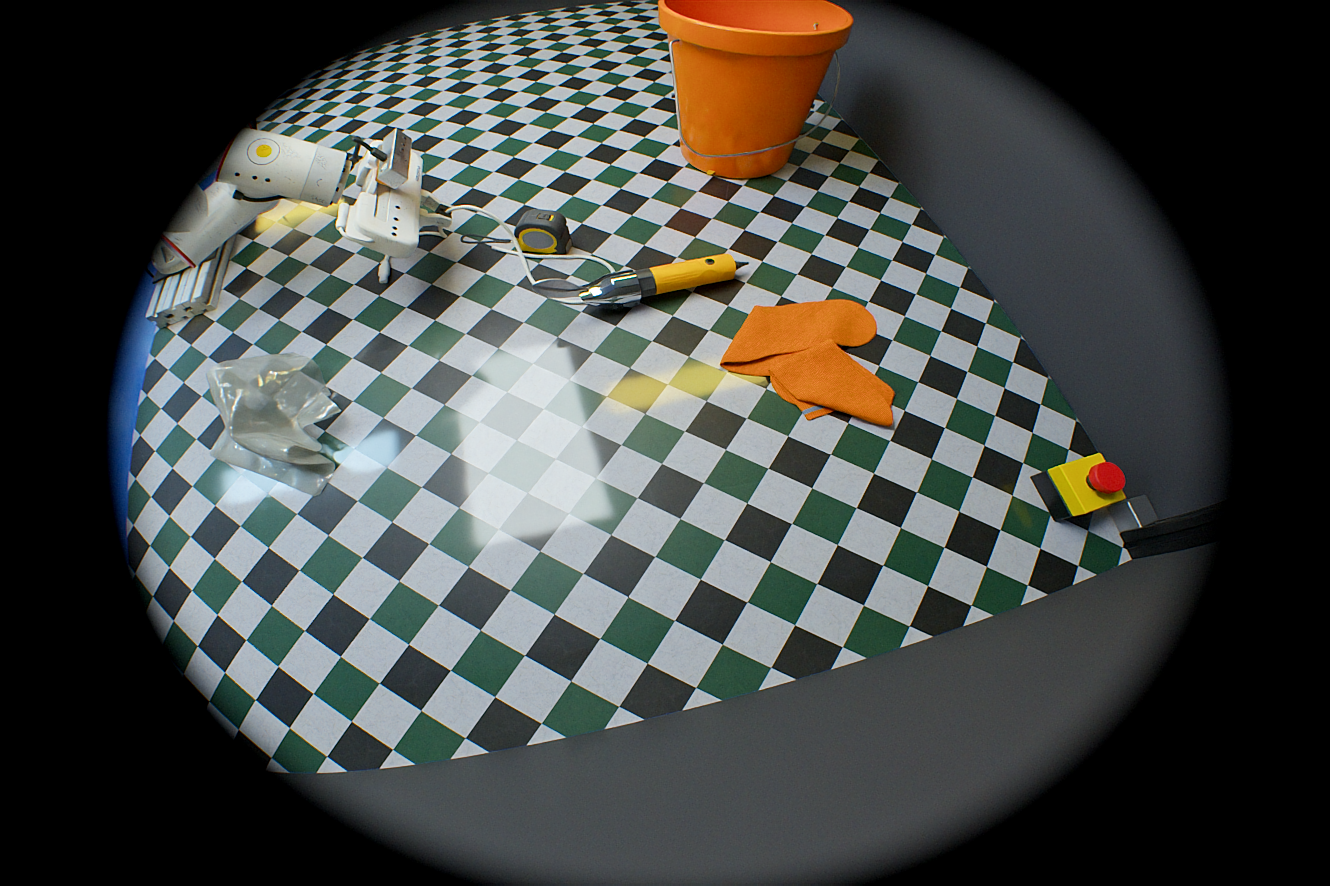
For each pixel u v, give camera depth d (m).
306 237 0.706
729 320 0.642
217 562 0.494
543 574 0.502
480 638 0.474
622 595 0.495
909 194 0.764
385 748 0.424
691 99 0.637
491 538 0.517
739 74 0.564
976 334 0.643
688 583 0.501
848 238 0.713
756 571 0.507
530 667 0.463
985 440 0.576
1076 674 0.249
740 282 0.670
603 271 0.675
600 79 0.903
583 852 0.193
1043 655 0.307
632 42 0.984
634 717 0.446
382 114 0.858
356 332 0.627
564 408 0.583
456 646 0.469
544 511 0.530
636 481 0.546
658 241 0.701
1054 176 0.504
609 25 1.032
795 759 0.260
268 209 0.568
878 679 0.382
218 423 0.567
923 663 0.390
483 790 0.313
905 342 0.634
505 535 0.518
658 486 0.544
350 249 0.693
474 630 0.477
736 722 0.367
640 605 0.491
